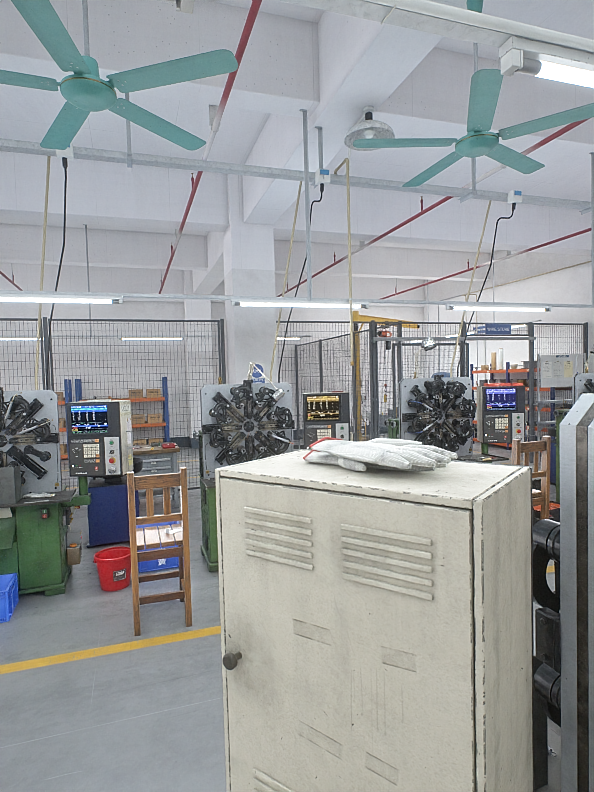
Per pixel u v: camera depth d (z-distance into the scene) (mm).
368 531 665
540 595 920
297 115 4305
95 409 4110
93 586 4178
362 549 678
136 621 3329
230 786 863
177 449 6631
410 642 643
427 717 634
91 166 6410
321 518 716
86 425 4119
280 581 768
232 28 3877
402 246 11253
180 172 6755
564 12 4045
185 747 2311
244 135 5933
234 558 824
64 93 2219
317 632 731
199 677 2854
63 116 2475
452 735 616
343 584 699
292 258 10574
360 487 678
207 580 4237
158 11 3705
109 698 2687
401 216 7814
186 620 3434
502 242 8421
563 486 777
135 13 3656
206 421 4575
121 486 5238
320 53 4064
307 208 4278
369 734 687
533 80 4776
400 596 648
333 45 3815
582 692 759
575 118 2637
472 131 2843
